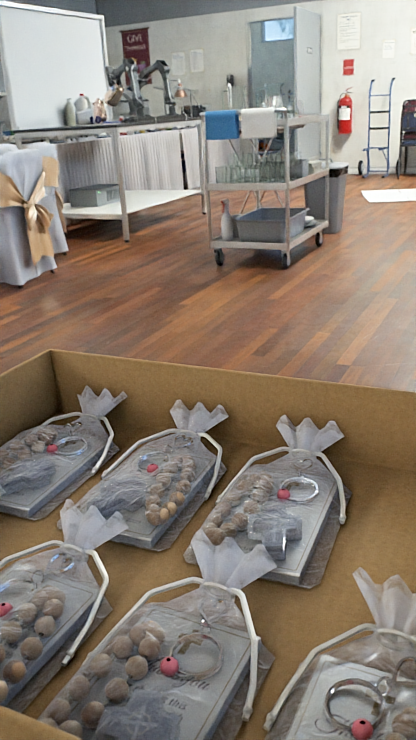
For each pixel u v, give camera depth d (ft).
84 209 18.692
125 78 33.625
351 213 20.069
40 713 0.918
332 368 8.602
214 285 12.931
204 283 13.122
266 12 29.639
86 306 12.057
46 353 1.782
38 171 13.893
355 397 1.458
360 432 1.483
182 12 31.235
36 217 13.820
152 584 1.157
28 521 1.360
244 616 1.010
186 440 1.554
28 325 11.166
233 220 14.562
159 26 31.943
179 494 1.324
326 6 28.507
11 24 17.534
